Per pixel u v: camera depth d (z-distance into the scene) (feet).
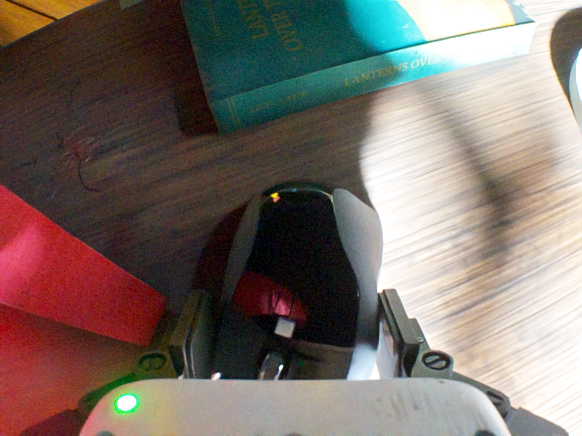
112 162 0.755
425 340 0.479
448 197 0.689
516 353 0.587
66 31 0.913
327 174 0.718
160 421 0.283
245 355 0.525
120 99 0.811
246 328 0.529
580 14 0.851
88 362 0.620
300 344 0.503
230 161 0.739
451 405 0.295
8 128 0.812
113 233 0.701
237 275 0.554
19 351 0.629
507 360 0.584
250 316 0.530
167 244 0.688
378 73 0.742
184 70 0.827
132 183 0.735
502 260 0.643
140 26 0.891
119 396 0.306
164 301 0.636
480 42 0.742
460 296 0.627
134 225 0.704
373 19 0.745
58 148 0.778
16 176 0.762
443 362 0.415
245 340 0.527
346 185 0.708
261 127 0.761
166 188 0.727
